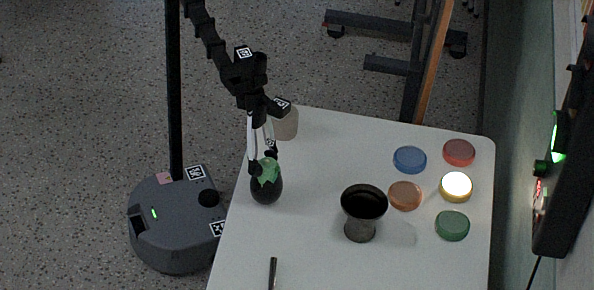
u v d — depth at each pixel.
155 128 3.841
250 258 2.562
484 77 4.063
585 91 1.606
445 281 2.556
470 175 2.817
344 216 2.682
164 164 3.717
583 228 1.786
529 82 2.791
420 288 2.535
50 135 3.774
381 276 2.553
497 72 3.652
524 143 2.699
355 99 4.032
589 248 1.709
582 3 2.136
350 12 4.412
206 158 3.754
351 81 4.103
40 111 3.858
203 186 3.445
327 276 2.541
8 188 3.577
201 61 4.121
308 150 2.838
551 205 1.768
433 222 2.689
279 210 2.679
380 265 2.577
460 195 2.726
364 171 2.799
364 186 2.608
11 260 3.357
